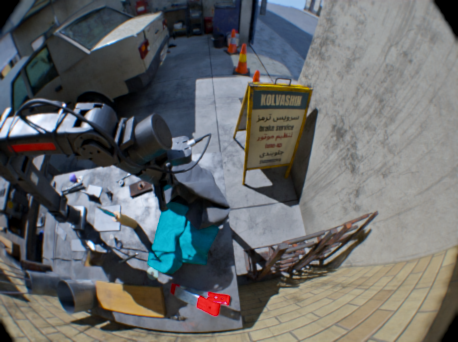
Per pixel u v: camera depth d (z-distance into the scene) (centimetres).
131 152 21.1
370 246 51.7
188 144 28.8
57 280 23.6
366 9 25.3
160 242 39.7
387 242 41.4
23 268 15.3
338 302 34.2
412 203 30.1
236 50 246.8
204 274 37.9
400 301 13.9
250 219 124.1
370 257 50.4
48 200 22.7
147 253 39.2
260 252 111.5
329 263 84.2
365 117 52.3
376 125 46.7
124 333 27.3
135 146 20.8
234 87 196.7
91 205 43.6
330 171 85.5
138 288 32.7
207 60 233.1
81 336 15.8
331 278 61.1
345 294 37.1
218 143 154.6
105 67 102.6
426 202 23.1
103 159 18.5
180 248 39.0
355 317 21.4
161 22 151.3
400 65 24.4
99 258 34.5
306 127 107.0
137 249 39.3
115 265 36.3
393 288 21.1
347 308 27.8
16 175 10.4
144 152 21.5
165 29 173.9
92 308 26.7
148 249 39.7
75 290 22.7
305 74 93.5
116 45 92.0
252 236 118.3
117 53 97.8
